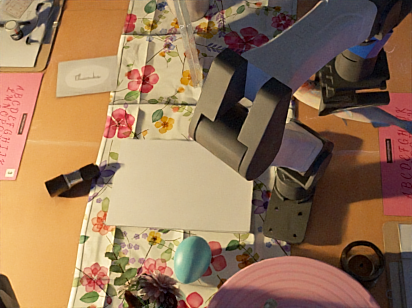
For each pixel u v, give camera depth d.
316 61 0.654
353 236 0.946
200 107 0.644
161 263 0.961
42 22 1.248
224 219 0.978
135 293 0.810
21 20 1.258
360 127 1.041
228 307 0.845
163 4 1.238
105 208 1.021
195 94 1.116
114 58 1.181
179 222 0.985
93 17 1.245
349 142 1.029
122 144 1.073
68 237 1.004
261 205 0.989
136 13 1.234
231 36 1.175
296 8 1.189
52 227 1.017
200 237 0.928
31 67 1.194
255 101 0.596
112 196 1.024
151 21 1.219
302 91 0.939
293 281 0.853
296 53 0.627
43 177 1.068
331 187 0.992
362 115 0.935
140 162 1.051
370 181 0.989
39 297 0.958
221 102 0.624
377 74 0.855
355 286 0.839
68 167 1.072
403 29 1.135
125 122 1.103
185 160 1.042
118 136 1.090
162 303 0.807
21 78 1.185
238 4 1.214
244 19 1.192
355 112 0.933
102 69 1.171
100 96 1.142
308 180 0.894
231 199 0.994
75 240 1.000
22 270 0.985
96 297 0.945
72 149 1.090
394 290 0.892
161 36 1.196
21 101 1.157
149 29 1.209
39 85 1.171
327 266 0.857
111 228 1.001
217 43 1.170
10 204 1.049
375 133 1.032
